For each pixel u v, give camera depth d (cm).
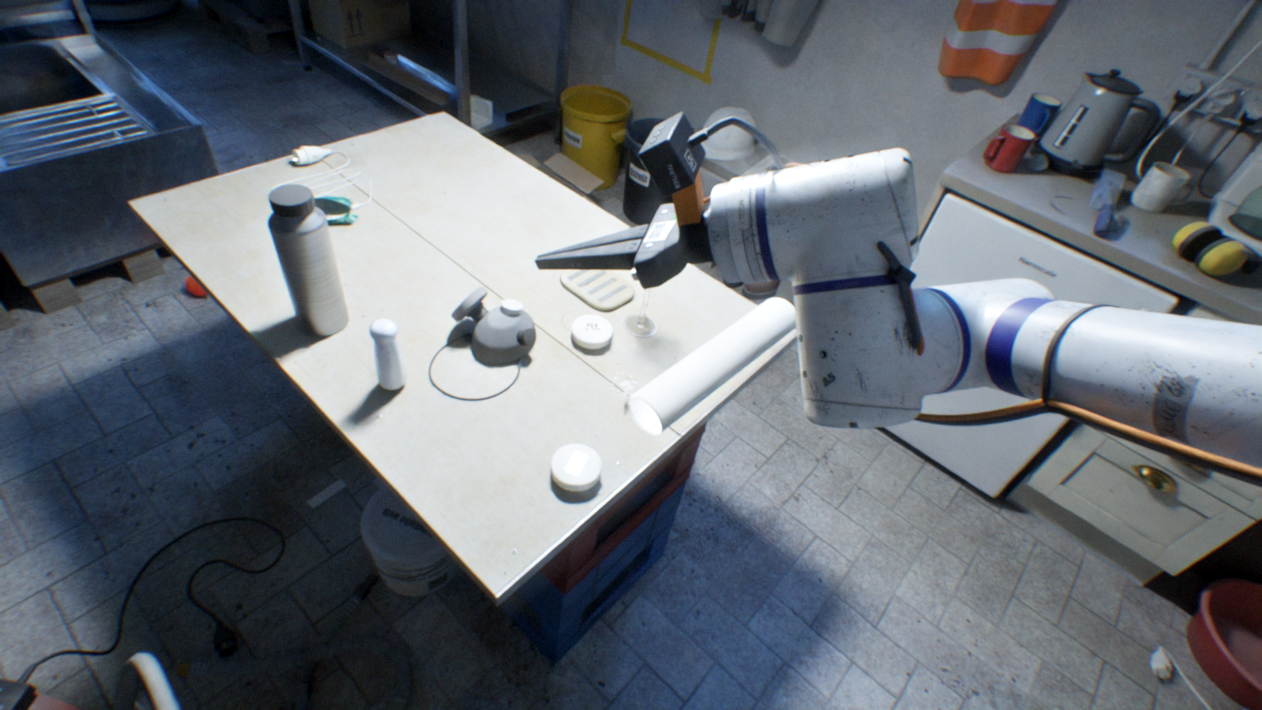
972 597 176.6
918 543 186.9
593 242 67.5
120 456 174.8
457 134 175.1
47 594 147.6
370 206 146.1
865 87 224.9
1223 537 159.2
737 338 119.5
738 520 184.8
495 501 96.3
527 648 152.4
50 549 154.9
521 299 129.8
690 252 61.3
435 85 317.7
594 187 272.6
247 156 287.6
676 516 183.2
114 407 185.6
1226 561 183.8
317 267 106.0
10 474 167.2
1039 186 162.5
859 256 52.9
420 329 120.1
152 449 177.5
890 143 227.9
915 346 53.6
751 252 56.7
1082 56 181.2
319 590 156.0
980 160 169.2
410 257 134.9
